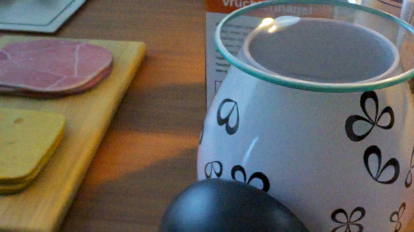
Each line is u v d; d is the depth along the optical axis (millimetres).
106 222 364
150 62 555
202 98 506
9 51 503
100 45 547
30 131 397
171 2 689
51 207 350
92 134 422
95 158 420
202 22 645
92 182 396
